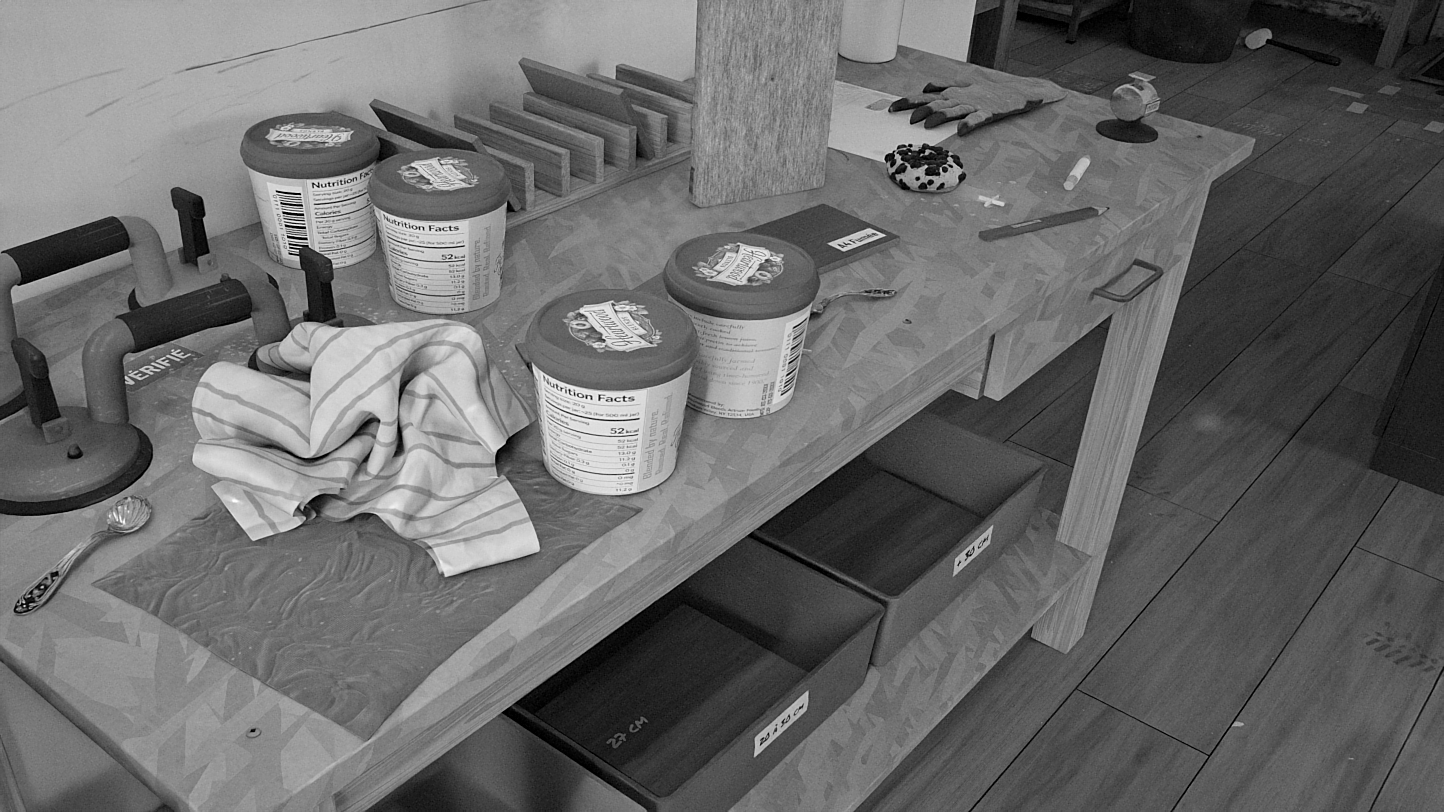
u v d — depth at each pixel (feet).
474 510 2.828
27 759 4.253
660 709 5.186
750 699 5.259
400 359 2.848
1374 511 7.849
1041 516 6.530
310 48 4.032
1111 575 7.198
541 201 4.274
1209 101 14.152
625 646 5.478
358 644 2.544
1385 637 6.886
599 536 2.870
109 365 2.936
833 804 4.922
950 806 5.772
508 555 2.733
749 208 4.413
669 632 5.565
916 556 6.139
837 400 3.411
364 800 2.599
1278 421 8.658
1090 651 6.670
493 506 2.824
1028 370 4.410
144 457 3.010
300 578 2.697
